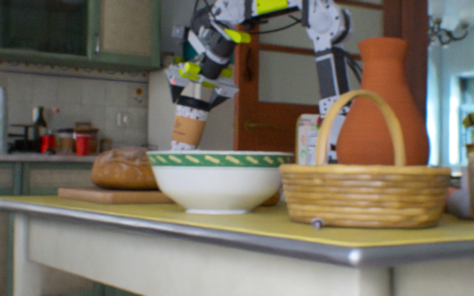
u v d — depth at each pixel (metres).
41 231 1.603
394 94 1.312
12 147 3.950
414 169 0.908
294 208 0.994
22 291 1.663
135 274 1.248
